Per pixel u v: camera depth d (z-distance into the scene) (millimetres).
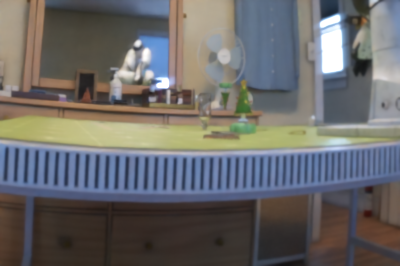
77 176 458
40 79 2306
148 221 1813
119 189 457
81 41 2393
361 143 536
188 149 507
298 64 2486
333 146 529
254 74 2435
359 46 1099
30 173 449
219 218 1859
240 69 2424
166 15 2499
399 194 2434
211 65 2199
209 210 1863
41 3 2397
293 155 490
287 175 483
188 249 1808
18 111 1838
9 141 475
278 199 2070
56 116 1859
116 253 1762
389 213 2498
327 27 4012
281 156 487
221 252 1823
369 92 3160
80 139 578
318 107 2578
